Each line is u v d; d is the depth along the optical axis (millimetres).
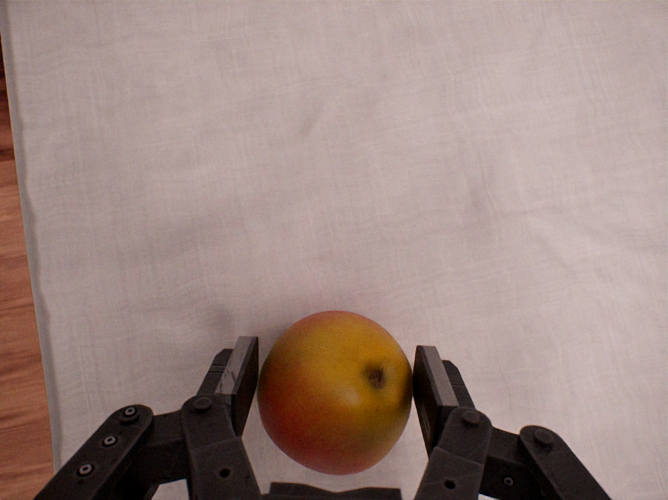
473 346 205
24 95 218
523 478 116
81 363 198
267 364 162
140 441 112
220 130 219
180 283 206
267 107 222
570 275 212
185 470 121
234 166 216
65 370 198
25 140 214
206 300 205
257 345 165
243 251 209
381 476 195
